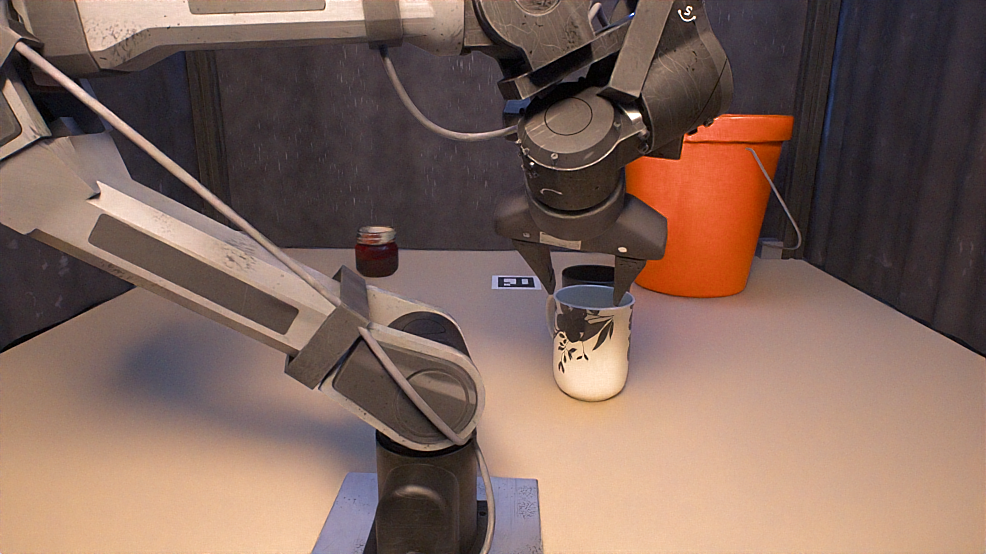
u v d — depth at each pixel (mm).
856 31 1041
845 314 884
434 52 322
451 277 1071
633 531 434
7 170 275
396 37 304
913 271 873
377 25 296
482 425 577
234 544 421
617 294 518
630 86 320
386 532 342
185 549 416
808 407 612
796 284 1031
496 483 470
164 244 307
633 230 405
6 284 770
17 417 591
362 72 1194
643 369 700
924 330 822
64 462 517
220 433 563
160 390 647
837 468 510
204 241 315
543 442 548
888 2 947
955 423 582
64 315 856
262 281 321
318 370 318
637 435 560
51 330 819
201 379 673
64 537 428
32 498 470
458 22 303
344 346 314
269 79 1208
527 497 453
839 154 1091
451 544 344
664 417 592
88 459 521
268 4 286
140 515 450
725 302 937
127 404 617
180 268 311
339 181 1249
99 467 510
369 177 1250
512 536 412
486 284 1030
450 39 310
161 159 268
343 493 458
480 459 374
